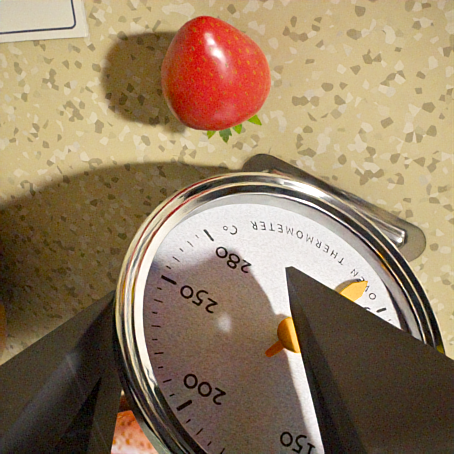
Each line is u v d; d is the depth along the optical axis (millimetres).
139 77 139
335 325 79
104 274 180
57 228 174
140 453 185
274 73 129
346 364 69
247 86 112
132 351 91
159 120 144
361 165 136
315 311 85
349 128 132
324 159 138
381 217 141
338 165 138
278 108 134
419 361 66
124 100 143
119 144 151
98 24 133
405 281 127
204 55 106
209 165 147
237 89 111
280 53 126
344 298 87
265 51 127
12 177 168
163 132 146
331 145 135
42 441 73
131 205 161
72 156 158
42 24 135
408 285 126
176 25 129
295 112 133
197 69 108
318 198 129
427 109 124
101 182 160
